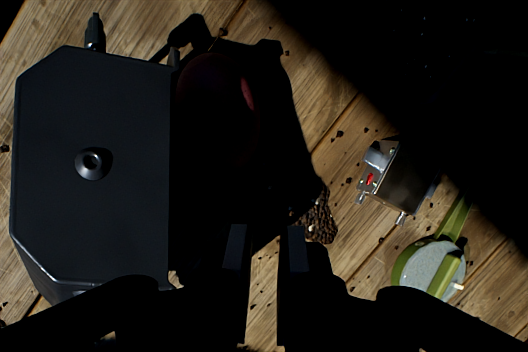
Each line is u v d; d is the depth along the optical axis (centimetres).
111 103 23.5
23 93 22.4
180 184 37.5
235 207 39.4
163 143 24.1
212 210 39.1
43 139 22.5
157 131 24.1
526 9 37.9
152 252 23.5
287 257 12.0
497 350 8.2
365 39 31.4
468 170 43.0
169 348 7.5
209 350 7.4
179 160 36.8
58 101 22.8
